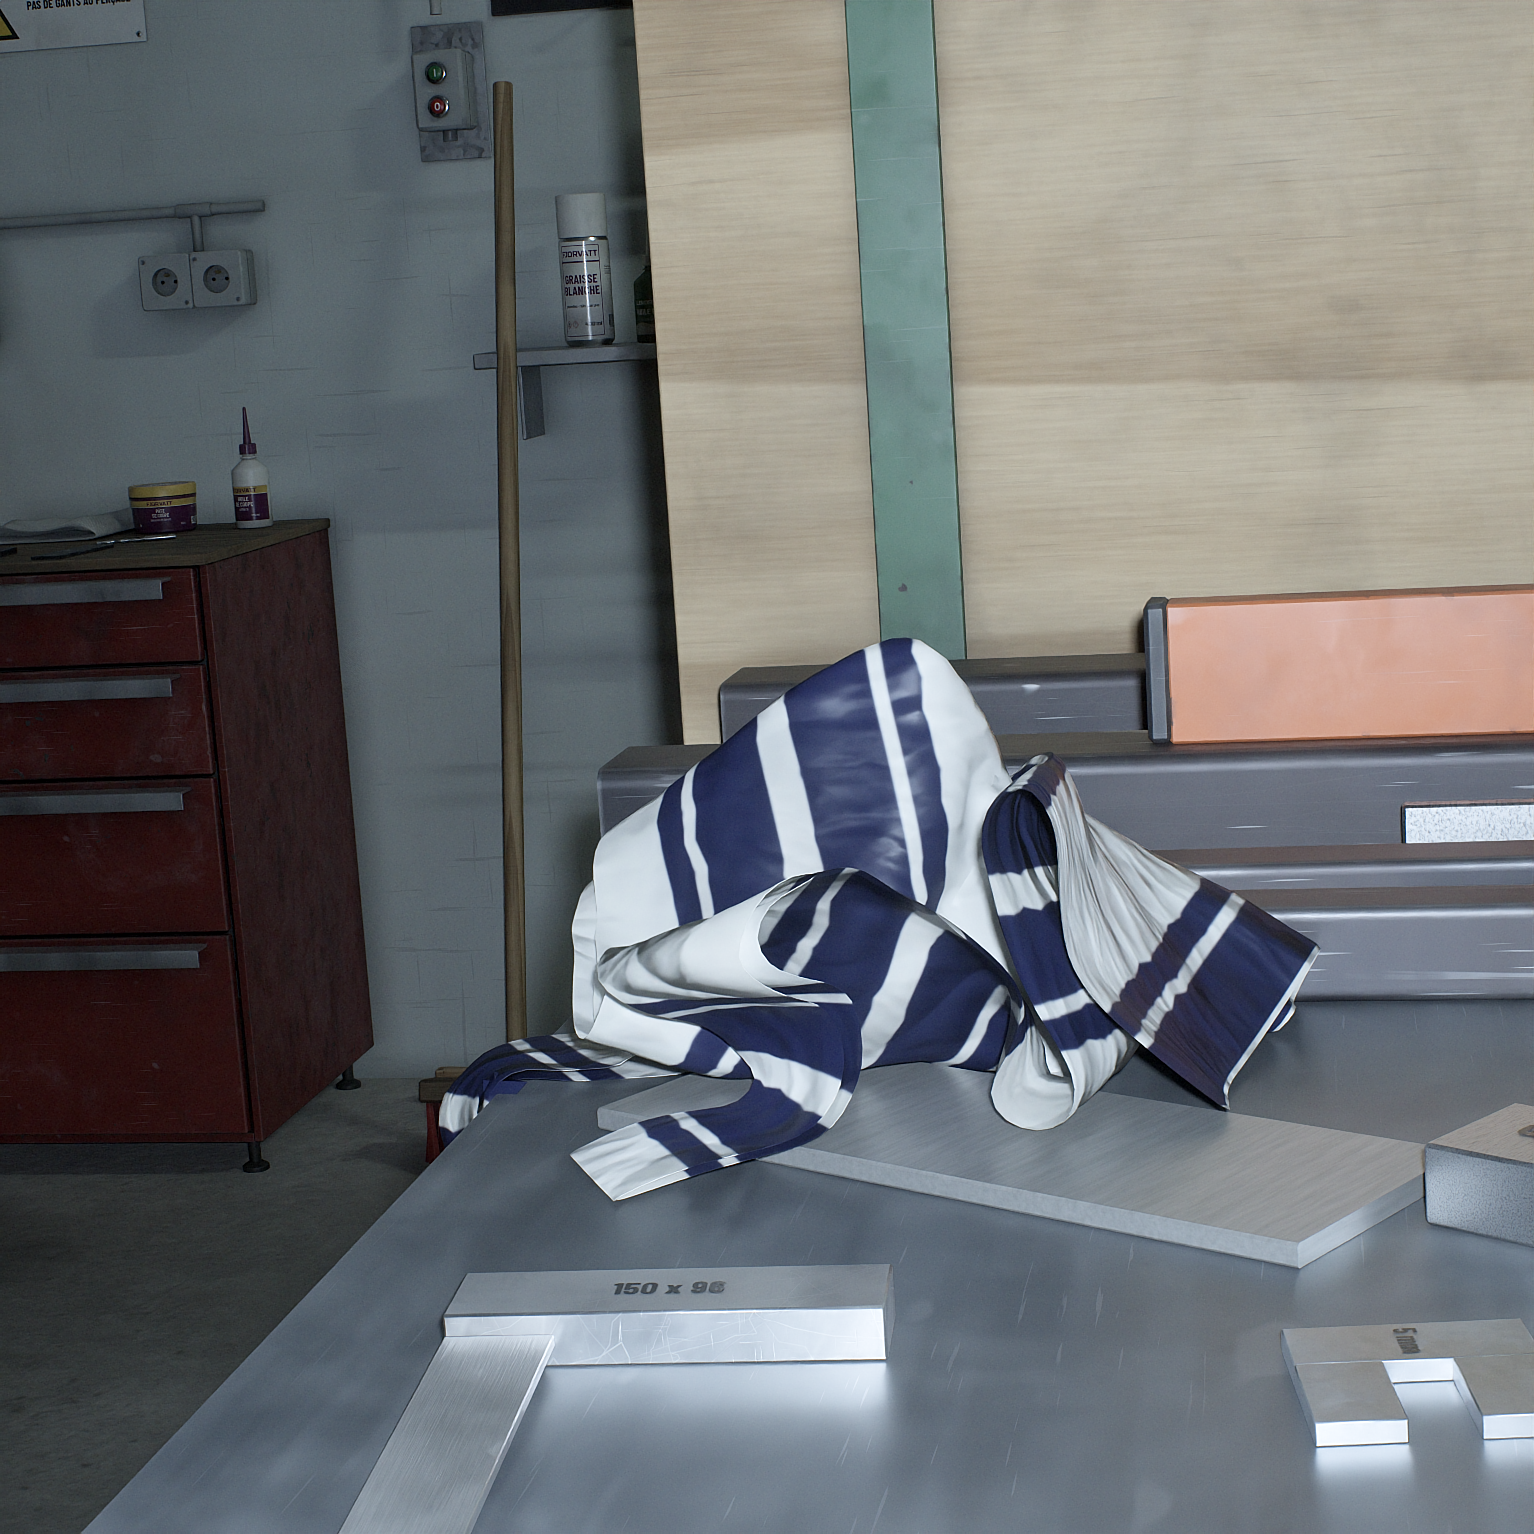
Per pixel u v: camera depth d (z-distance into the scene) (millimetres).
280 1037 3838
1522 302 1288
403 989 4193
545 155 3933
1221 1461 554
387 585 4085
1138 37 1296
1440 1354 587
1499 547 1309
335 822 4075
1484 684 1045
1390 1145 719
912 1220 705
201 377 4077
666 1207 726
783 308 1346
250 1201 3683
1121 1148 730
